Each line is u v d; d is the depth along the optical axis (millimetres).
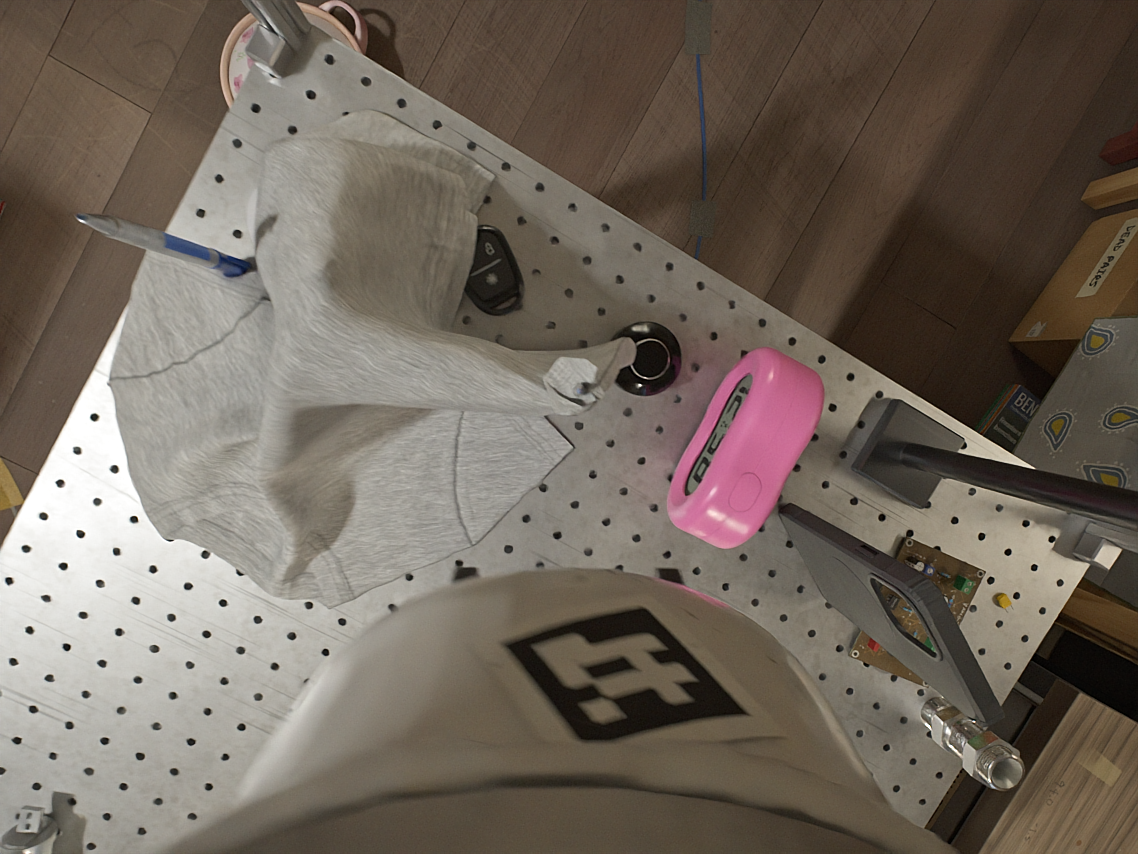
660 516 446
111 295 1130
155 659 429
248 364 410
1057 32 1216
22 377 1133
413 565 434
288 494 385
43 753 429
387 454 423
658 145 1179
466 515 433
